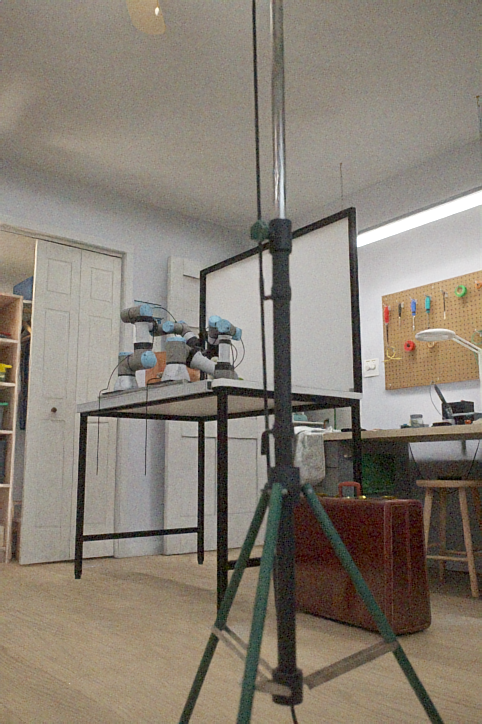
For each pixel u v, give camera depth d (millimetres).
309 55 2917
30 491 3760
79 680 1689
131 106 3321
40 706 1505
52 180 4081
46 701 1537
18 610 2533
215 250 4886
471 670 1757
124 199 4415
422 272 3863
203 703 1519
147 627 2251
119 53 2897
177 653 1932
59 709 1485
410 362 3836
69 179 4153
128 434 4175
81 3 2585
